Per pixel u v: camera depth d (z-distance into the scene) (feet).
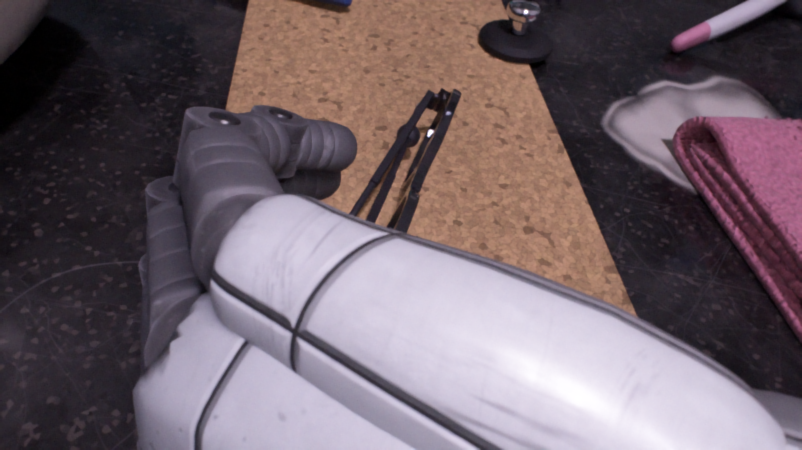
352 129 0.883
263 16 1.096
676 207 0.852
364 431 0.195
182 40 1.035
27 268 0.667
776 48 1.242
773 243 0.752
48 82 0.912
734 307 0.730
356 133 0.877
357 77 0.983
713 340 0.691
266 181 0.260
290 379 0.209
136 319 0.635
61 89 0.903
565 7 1.281
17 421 0.547
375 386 0.186
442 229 0.756
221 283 0.211
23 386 0.571
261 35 1.048
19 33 0.772
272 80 0.953
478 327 0.179
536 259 0.735
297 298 0.197
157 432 0.238
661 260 0.774
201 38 1.046
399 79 0.992
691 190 0.882
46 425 0.547
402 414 0.183
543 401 0.166
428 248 0.207
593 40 1.187
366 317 0.188
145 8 1.100
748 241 0.792
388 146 0.863
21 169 0.775
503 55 1.058
